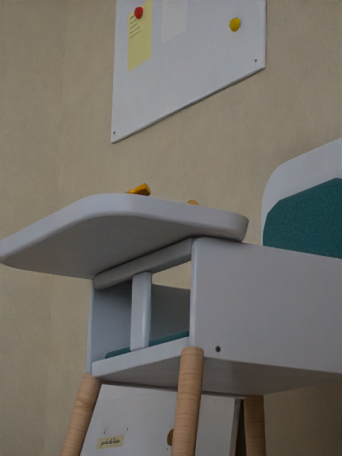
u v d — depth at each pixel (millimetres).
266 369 1943
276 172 2290
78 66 3331
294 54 2539
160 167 2904
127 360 1983
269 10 2636
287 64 2554
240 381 2072
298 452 2336
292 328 1906
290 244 2197
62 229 1863
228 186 2661
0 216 3217
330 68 2434
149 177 2938
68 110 3340
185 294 2212
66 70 3387
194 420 1770
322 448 2281
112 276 2070
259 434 2225
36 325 3213
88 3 3340
